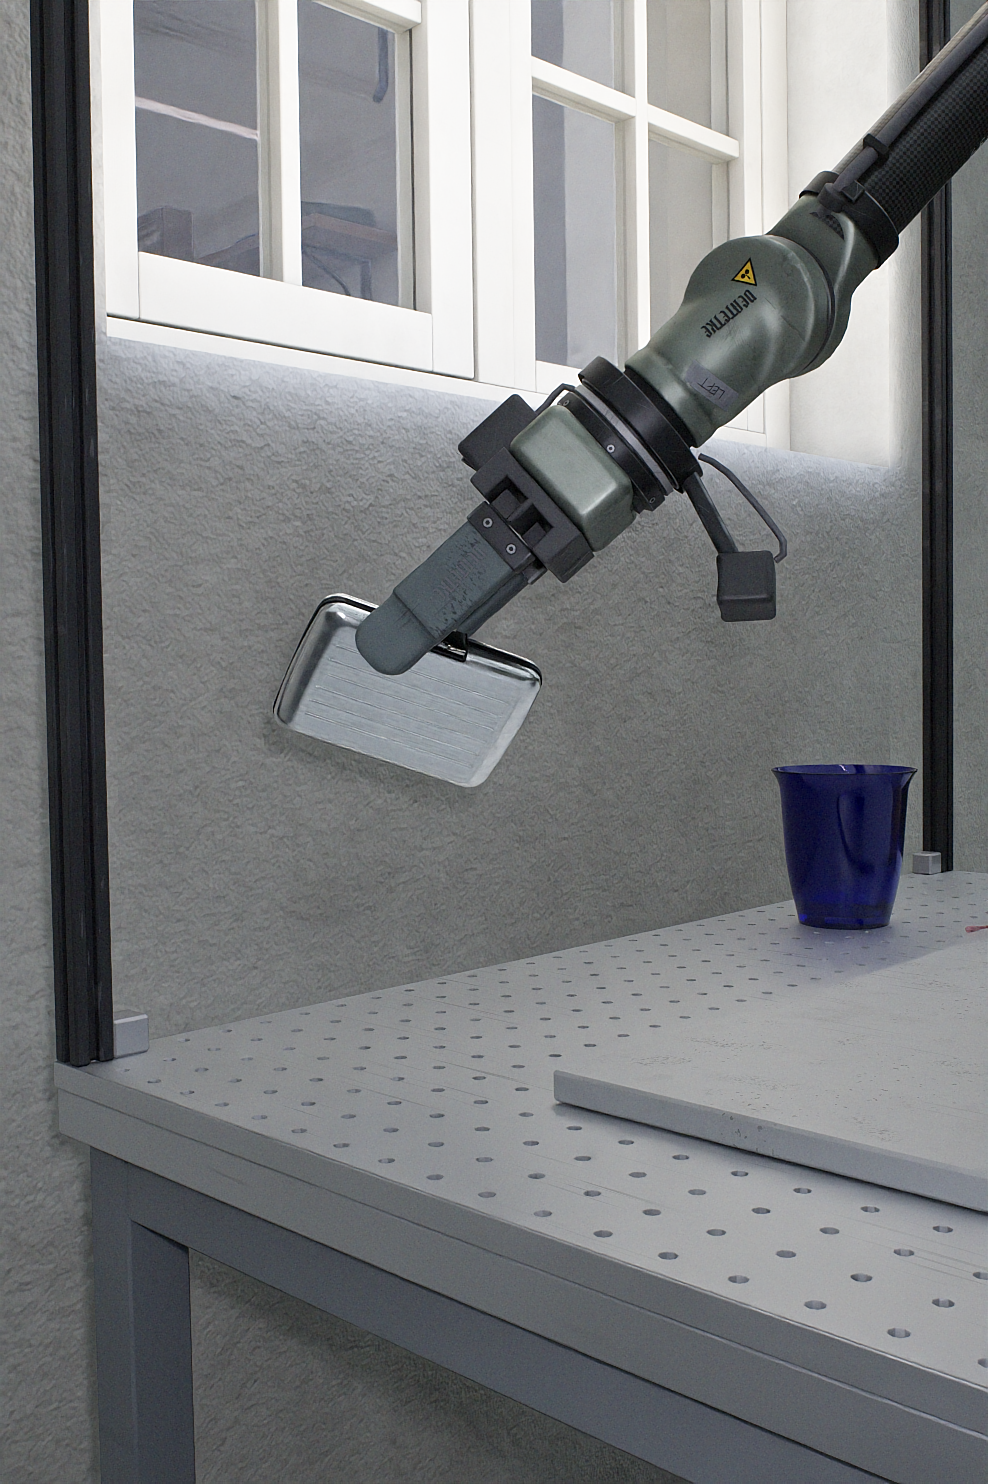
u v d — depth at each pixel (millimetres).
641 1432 449
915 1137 506
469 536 615
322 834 995
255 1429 966
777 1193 493
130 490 885
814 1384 392
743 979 836
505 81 1268
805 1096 557
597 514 595
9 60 824
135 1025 687
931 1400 367
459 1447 1099
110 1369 675
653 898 1246
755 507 620
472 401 1084
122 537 882
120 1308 666
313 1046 699
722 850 1313
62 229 650
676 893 1268
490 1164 527
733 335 607
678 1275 427
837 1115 532
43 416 661
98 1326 681
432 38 1211
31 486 840
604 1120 577
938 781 1255
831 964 874
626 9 1408
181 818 916
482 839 1101
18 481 835
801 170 1559
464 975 859
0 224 823
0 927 833
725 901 1318
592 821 1188
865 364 1514
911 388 1527
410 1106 599
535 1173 517
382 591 1027
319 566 988
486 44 1251
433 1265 499
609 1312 443
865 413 1516
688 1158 533
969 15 1600
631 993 804
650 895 1243
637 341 1416
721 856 1312
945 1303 408
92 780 668
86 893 671
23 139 831
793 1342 395
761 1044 635
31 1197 850
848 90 1514
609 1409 458
